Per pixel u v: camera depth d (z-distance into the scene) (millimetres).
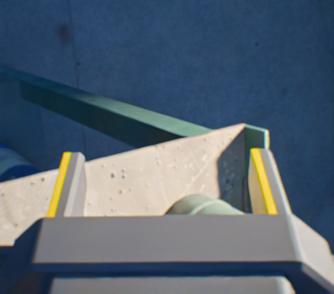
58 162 1336
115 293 185
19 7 1227
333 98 1724
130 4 1350
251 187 269
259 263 190
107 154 1393
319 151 1737
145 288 186
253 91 1574
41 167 1058
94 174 477
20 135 1028
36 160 1051
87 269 193
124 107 711
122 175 491
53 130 1315
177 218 208
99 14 1318
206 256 193
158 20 1394
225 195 549
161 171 509
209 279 188
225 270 190
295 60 1626
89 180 476
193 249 195
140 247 197
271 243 196
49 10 1260
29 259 196
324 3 1639
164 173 511
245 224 204
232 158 545
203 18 1454
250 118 1586
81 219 209
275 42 1579
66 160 265
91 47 1323
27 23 1242
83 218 210
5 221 448
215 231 202
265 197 233
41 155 1054
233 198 554
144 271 192
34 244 201
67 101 821
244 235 199
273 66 1592
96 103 749
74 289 187
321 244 210
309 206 1759
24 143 1034
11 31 1229
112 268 192
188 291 185
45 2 1252
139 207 505
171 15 1408
